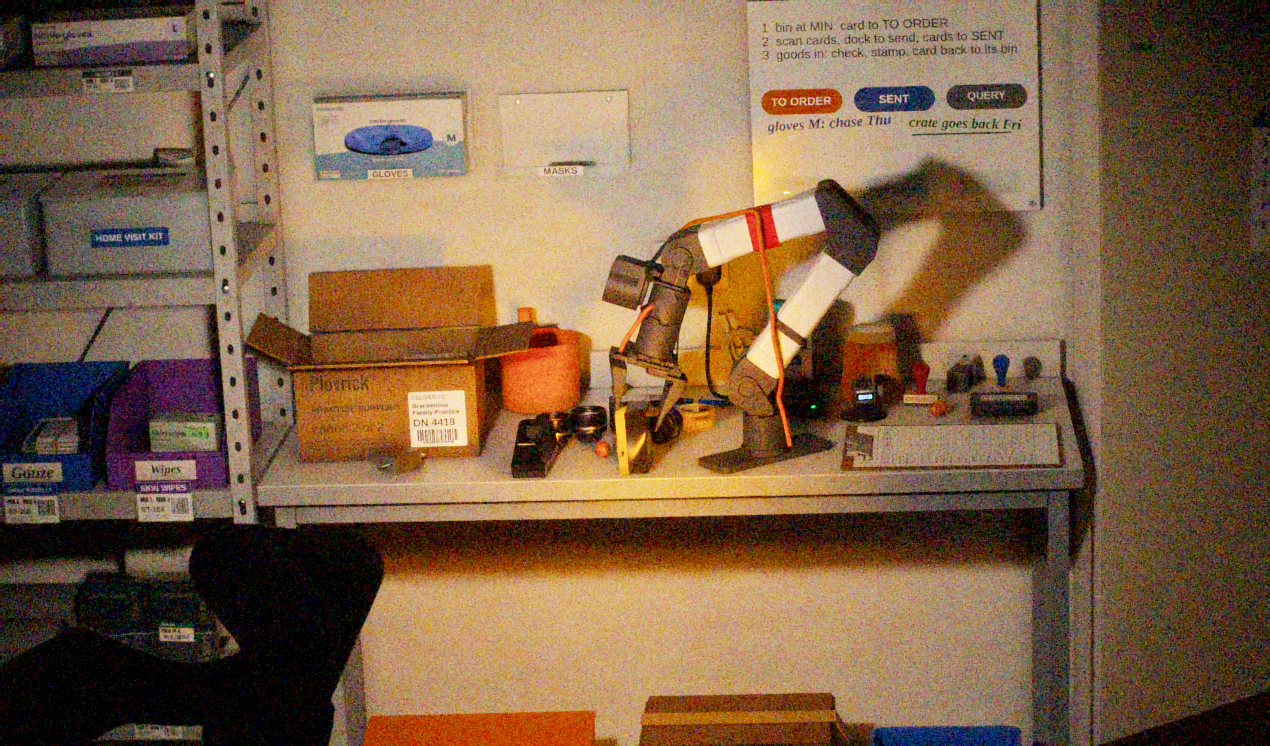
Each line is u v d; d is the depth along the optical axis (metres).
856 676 5.125
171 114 4.958
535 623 5.137
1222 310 4.318
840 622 5.102
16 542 5.161
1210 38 4.223
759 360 4.527
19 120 4.976
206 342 5.050
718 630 5.119
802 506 4.535
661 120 4.910
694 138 4.914
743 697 4.933
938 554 5.062
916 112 4.867
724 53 4.877
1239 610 4.427
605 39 4.883
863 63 4.853
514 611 5.134
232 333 4.611
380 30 4.902
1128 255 4.307
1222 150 4.261
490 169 4.948
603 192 4.946
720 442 4.681
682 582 5.102
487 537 5.104
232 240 4.576
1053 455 4.526
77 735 2.331
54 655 2.332
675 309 4.531
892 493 4.522
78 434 4.884
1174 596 4.428
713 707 4.896
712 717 4.849
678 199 4.941
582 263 4.977
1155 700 4.470
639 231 4.958
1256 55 4.225
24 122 4.976
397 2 4.889
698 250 4.496
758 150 4.898
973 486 4.486
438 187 4.961
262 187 4.930
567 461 4.618
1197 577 4.419
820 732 4.772
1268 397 4.345
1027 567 5.058
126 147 4.976
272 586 2.382
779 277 4.962
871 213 4.912
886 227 4.931
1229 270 4.303
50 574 5.171
